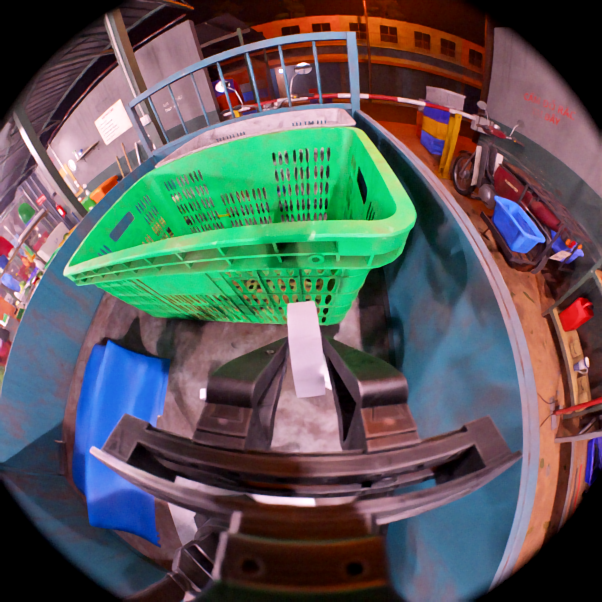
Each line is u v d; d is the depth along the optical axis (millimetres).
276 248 193
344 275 259
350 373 77
